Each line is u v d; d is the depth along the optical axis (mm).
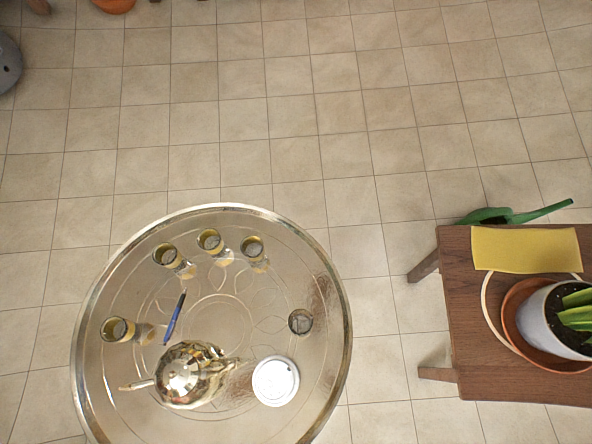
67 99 1704
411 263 1453
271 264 1016
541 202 1527
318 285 997
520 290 953
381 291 1420
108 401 917
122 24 1835
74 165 1601
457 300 954
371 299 1411
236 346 951
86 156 1614
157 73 1747
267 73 1743
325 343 951
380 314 1394
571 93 1684
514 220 1408
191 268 1015
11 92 1713
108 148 1626
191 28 1827
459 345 920
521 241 998
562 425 1284
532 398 885
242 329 964
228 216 1062
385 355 1349
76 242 1495
